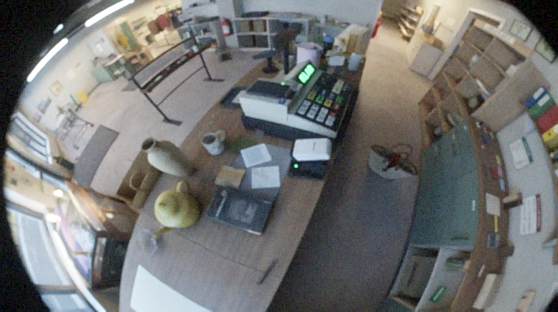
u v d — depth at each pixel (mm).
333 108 640
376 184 1650
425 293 768
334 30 2135
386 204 1571
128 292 415
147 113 2015
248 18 1866
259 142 744
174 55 2884
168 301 442
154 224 580
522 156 588
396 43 3416
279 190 662
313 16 1911
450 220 927
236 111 816
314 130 631
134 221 1096
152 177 644
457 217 868
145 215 592
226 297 486
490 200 674
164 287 469
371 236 1449
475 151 840
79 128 2021
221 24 2135
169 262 522
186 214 520
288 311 1151
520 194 516
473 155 873
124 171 1622
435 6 1626
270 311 1144
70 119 2270
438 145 1397
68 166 1453
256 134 757
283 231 602
